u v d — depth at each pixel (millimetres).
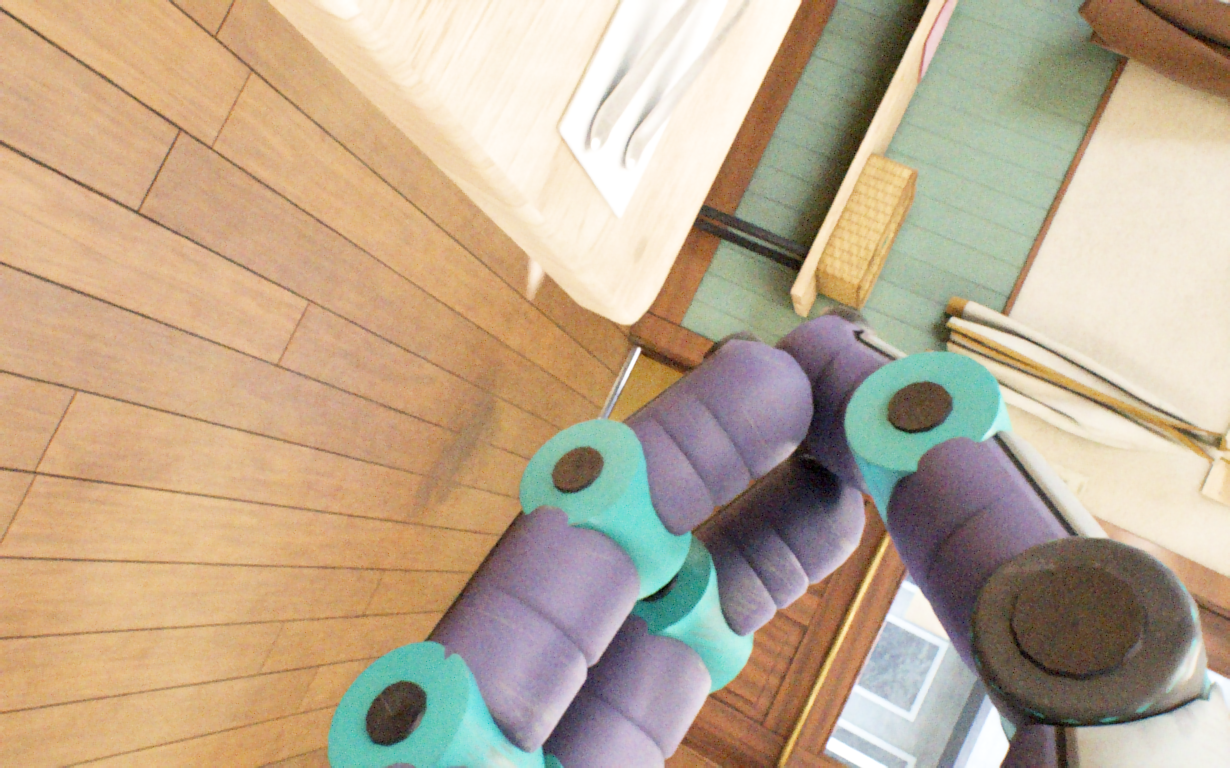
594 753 117
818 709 3250
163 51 1268
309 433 1924
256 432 1773
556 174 414
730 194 3407
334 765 102
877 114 3084
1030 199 3232
